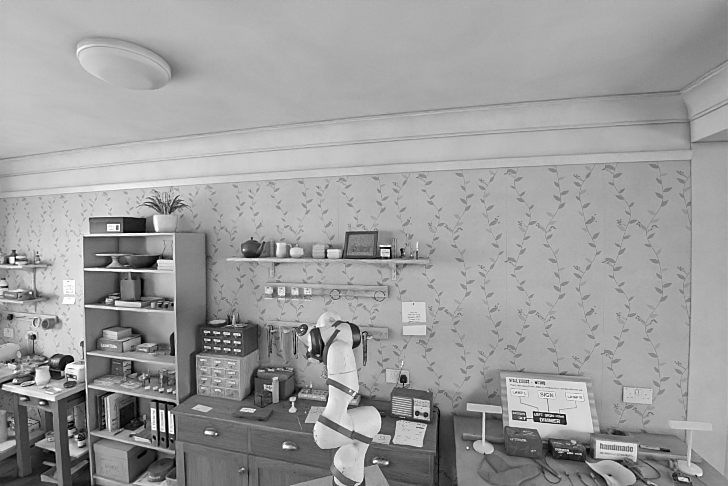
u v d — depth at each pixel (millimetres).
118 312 2501
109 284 2433
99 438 2325
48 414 2621
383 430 1710
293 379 2138
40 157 2633
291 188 2173
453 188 1922
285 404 1989
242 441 1815
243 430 1812
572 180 1768
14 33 1067
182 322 2102
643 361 1691
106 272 2410
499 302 1867
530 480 1374
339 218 2094
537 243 1815
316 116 1918
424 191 1963
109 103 1675
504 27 1099
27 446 2336
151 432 2128
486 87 1550
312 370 2151
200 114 1859
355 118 1934
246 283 2263
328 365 1174
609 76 1421
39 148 2442
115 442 2286
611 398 1730
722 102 1407
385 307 2028
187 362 2139
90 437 2261
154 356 2189
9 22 1010
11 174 2845
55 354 2486
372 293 2030
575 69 1369
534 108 1739
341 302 2097
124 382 2264
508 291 1855
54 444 2421
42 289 2768
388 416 1849
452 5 995
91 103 1666
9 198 2867
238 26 1088
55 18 1007
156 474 2197
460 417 1898
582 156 1736
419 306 1977
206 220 2337
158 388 2227
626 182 1704
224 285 2307
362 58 1300
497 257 1867
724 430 1594
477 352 1899
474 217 1896
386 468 1616
